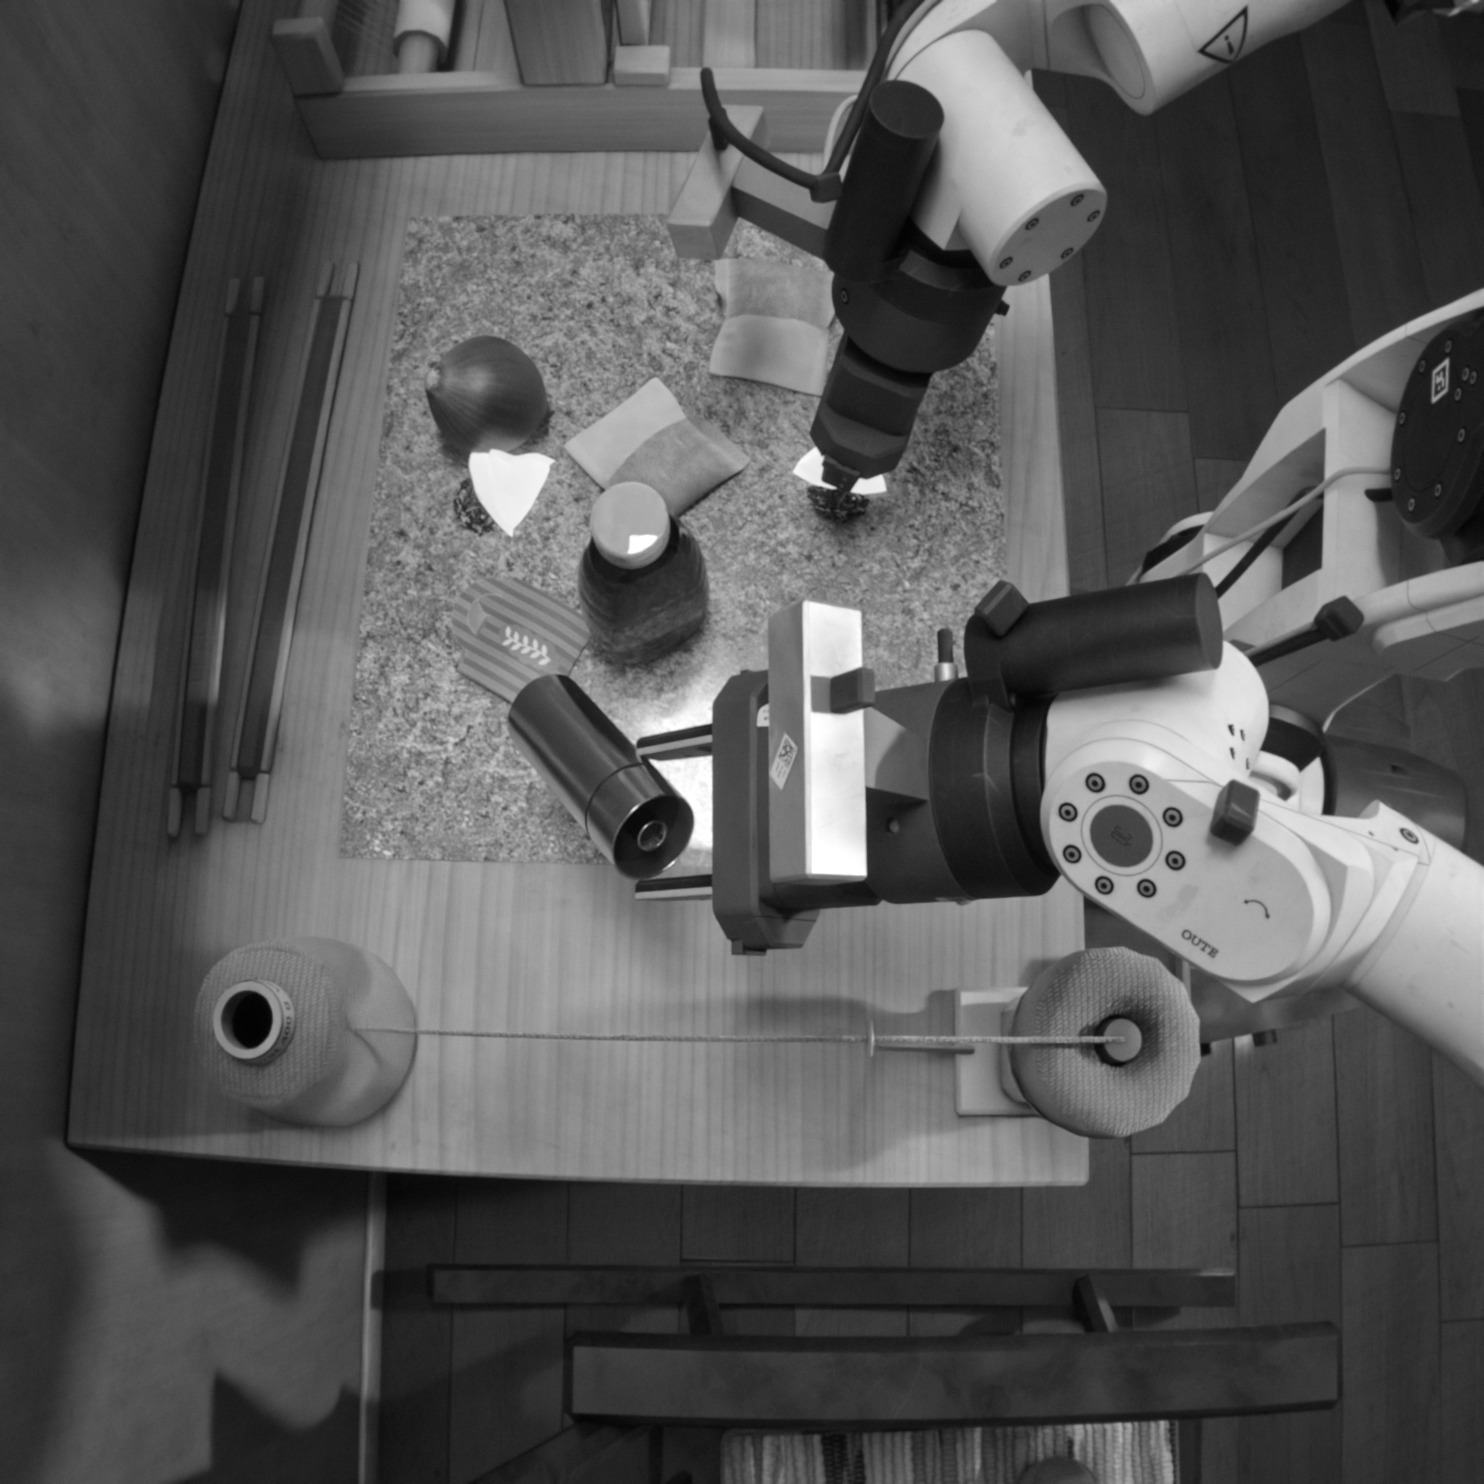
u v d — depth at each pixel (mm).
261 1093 624
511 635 800
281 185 889
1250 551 731
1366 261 1725
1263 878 424
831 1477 942
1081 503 1631
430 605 812
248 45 921
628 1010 755
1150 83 550
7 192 645
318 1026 630
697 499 822
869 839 519
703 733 606
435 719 794
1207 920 441
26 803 701
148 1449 824
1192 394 1670
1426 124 1787
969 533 824
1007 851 492
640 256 871
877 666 803
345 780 786
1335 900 421
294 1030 625
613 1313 1405
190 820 780
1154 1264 1416
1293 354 1686
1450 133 1784
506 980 759
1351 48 1819
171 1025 751
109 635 799
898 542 822
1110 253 1720
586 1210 1431
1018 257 565
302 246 876
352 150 883
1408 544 688
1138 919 455
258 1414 1034
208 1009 632
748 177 638
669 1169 734
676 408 834
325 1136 736
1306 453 718
